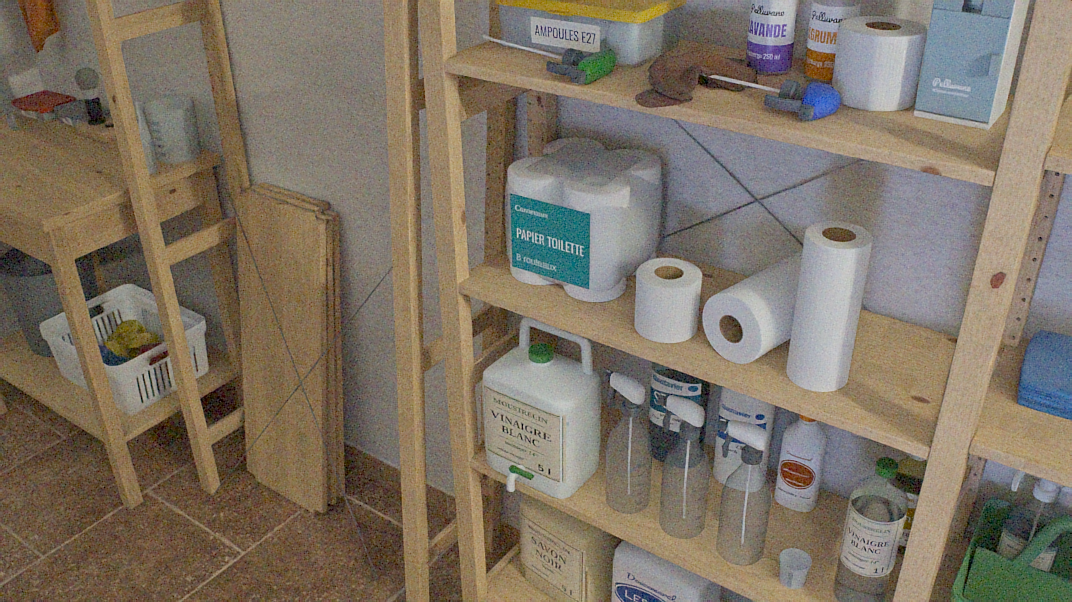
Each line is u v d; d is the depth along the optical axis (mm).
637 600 1855
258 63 2194
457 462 1849
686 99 1255
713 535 1639
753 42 1343
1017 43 1158
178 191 2386
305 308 2296
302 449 2457
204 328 2624
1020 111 997
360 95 2038
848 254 1234
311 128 2179
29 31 2584
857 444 1667
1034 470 1156
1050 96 974
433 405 2344
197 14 2145
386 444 2538
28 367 2736
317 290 2252
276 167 2318
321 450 2411
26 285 2636
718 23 1493
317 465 2438
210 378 2676
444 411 2328
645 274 1450
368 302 2325
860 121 1184
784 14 1308
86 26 2559
